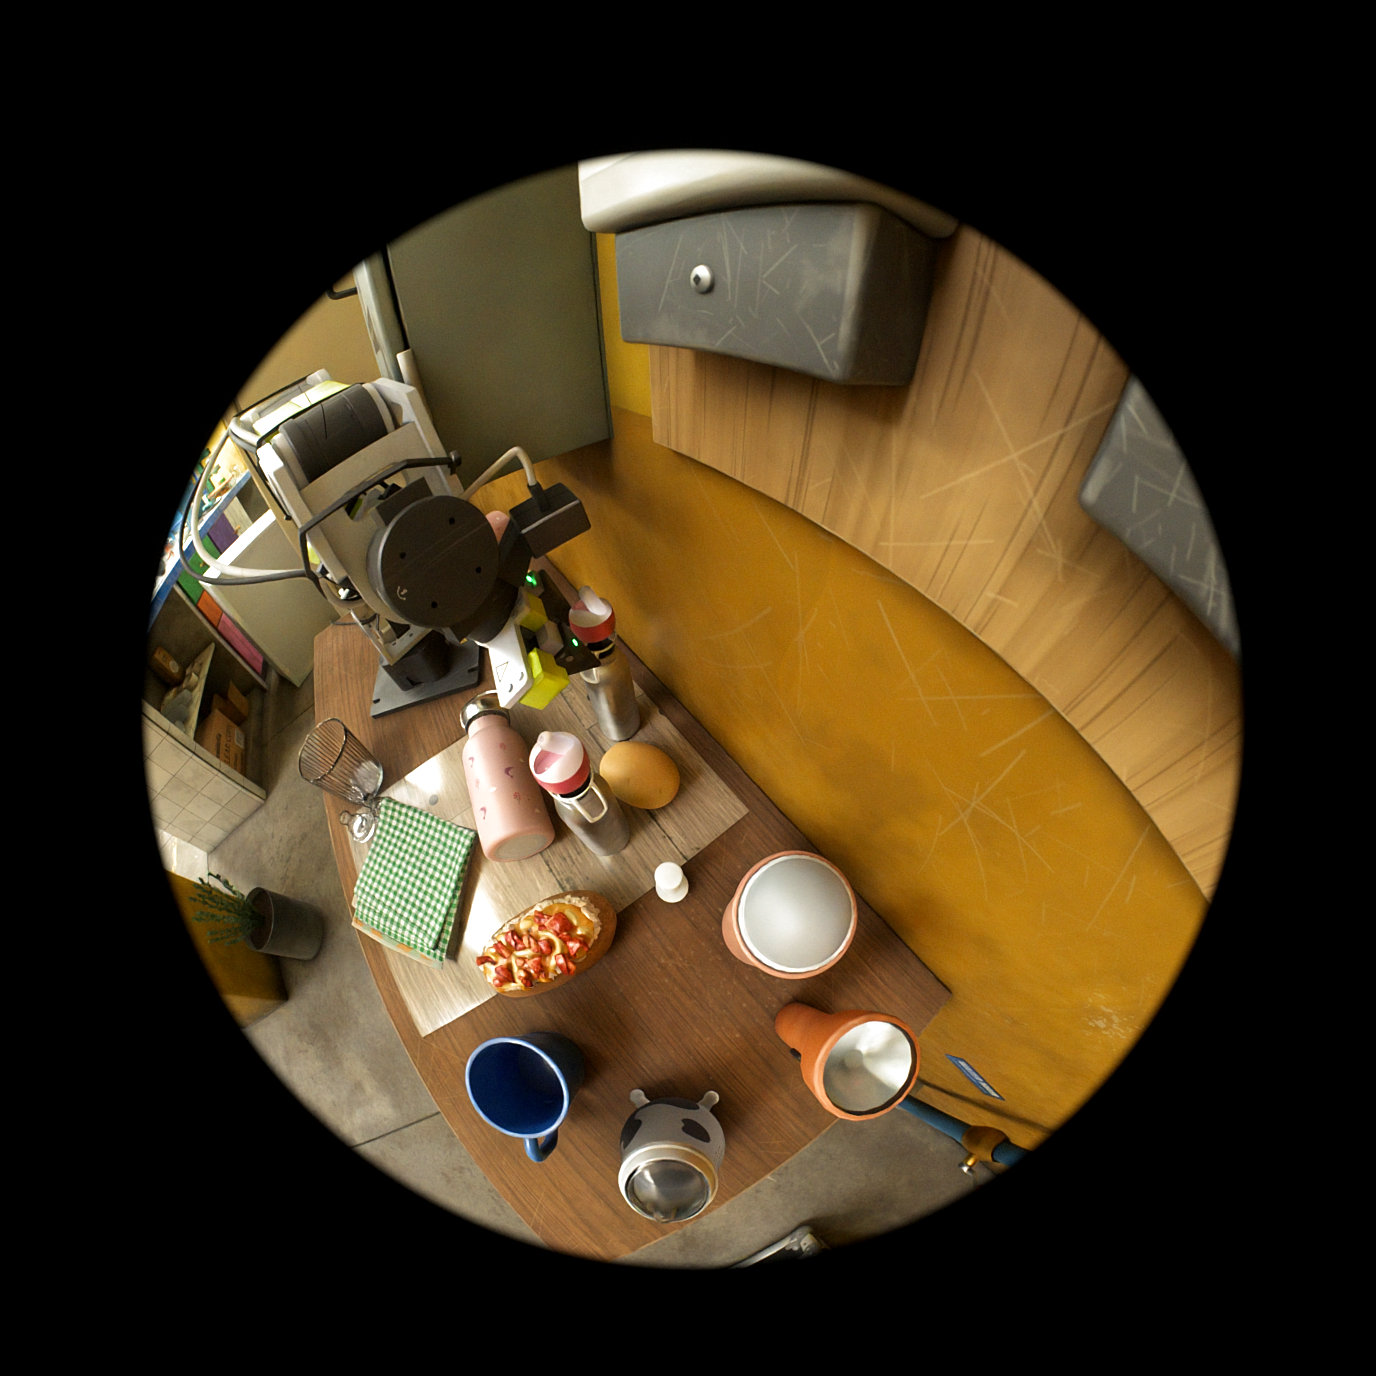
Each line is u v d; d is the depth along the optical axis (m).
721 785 0.413
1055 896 0.150
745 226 0.057
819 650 0.229
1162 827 0.077
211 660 1.108
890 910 0.315
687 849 0.376
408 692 0.469
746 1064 0.265
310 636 1.508
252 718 1.285
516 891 0.347
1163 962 0.087
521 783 0.347
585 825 0.286
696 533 0.264
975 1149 0.258
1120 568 0.068
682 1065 0.265
